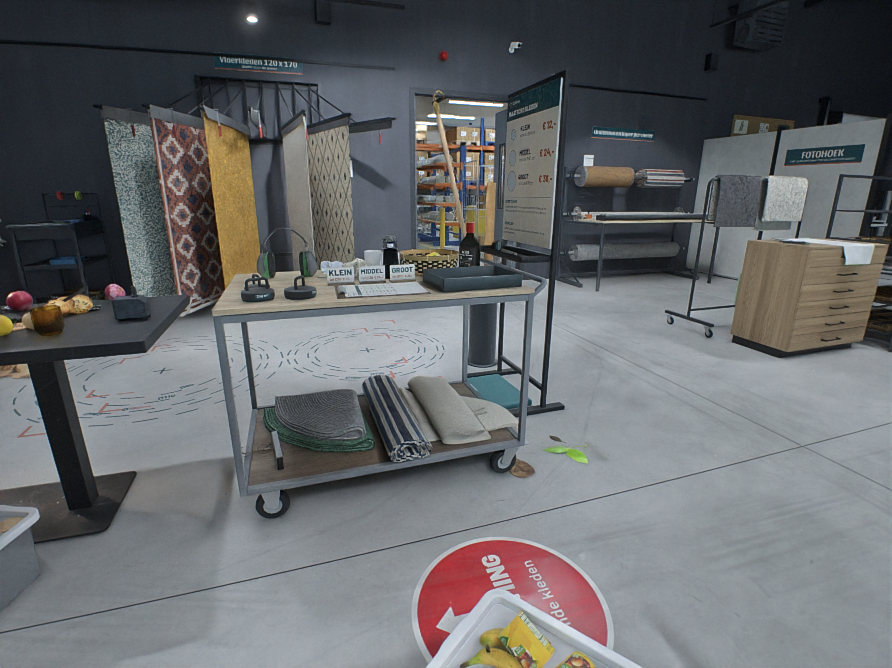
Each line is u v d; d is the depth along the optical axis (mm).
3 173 4356
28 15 4092
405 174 5610
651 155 6656
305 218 4325
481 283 1693
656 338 3894
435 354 3483
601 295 5571
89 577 1420
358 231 5620
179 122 3938
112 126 3656
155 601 1341
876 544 1561
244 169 4643
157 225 4164
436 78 5413
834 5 6980
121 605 1324
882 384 2933
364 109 5256
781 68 6980
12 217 4476
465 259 1980
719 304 5140
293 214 4875
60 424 1613
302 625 1275
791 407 2613
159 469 2001
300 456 1802
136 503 1775
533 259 2308
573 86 5971
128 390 2811
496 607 1102
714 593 1378
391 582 1424
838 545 1561
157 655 1179
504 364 3283
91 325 1507
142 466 2021
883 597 1347
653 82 6339
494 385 2821
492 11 5400
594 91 6096
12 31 4086
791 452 2148
